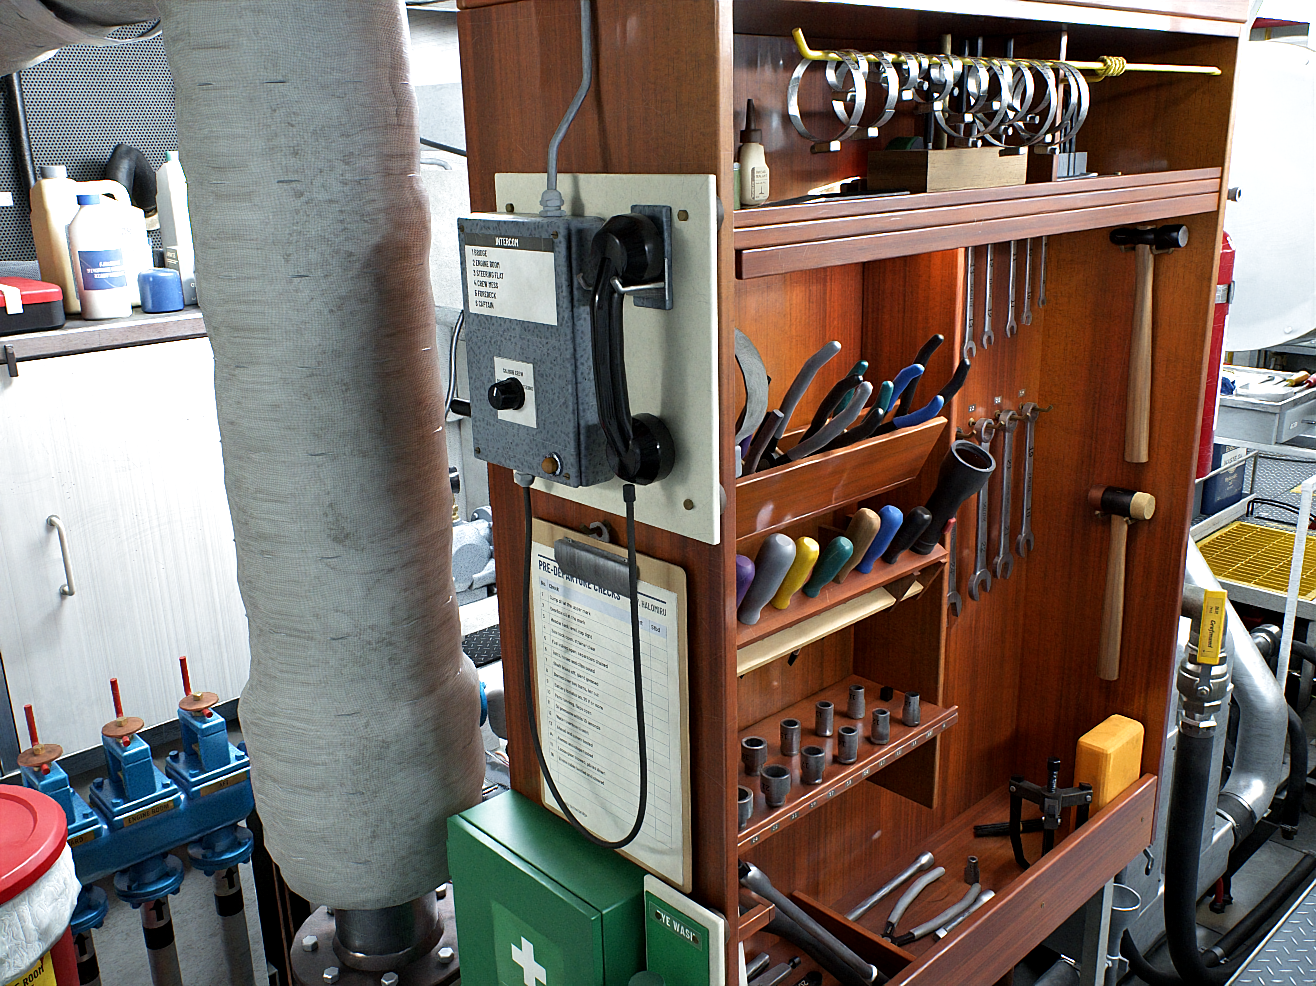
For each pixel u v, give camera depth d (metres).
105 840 1.980
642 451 0.937
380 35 1.122
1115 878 1.978
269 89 1.079
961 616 1.764
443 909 1.524
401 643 1.265
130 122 3.089
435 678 1.308
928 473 1.433
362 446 1.190
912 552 1.400
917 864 1.731
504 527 1.233
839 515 1.504
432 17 3.624
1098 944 1.820
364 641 1.243
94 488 2.120
